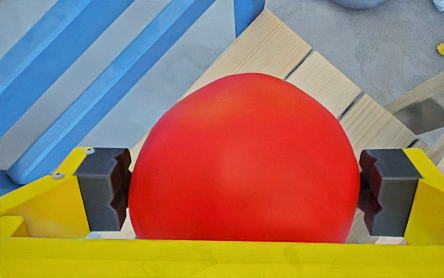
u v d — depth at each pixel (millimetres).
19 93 278
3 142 1033
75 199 95
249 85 94
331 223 87
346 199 90
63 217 93
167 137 90
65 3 264
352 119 536
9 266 56
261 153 83
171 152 87
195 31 1039
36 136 1029
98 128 1022
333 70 546
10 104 279
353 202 93
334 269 54
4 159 1027
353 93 541
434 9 1006
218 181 82
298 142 87
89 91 381
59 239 62
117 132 1018
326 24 1019
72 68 1046
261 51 556
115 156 102
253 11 534
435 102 550
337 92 542
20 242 61
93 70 1042
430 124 615
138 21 1052
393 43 1002
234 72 555
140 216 92
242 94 90
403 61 995
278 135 85
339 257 56
